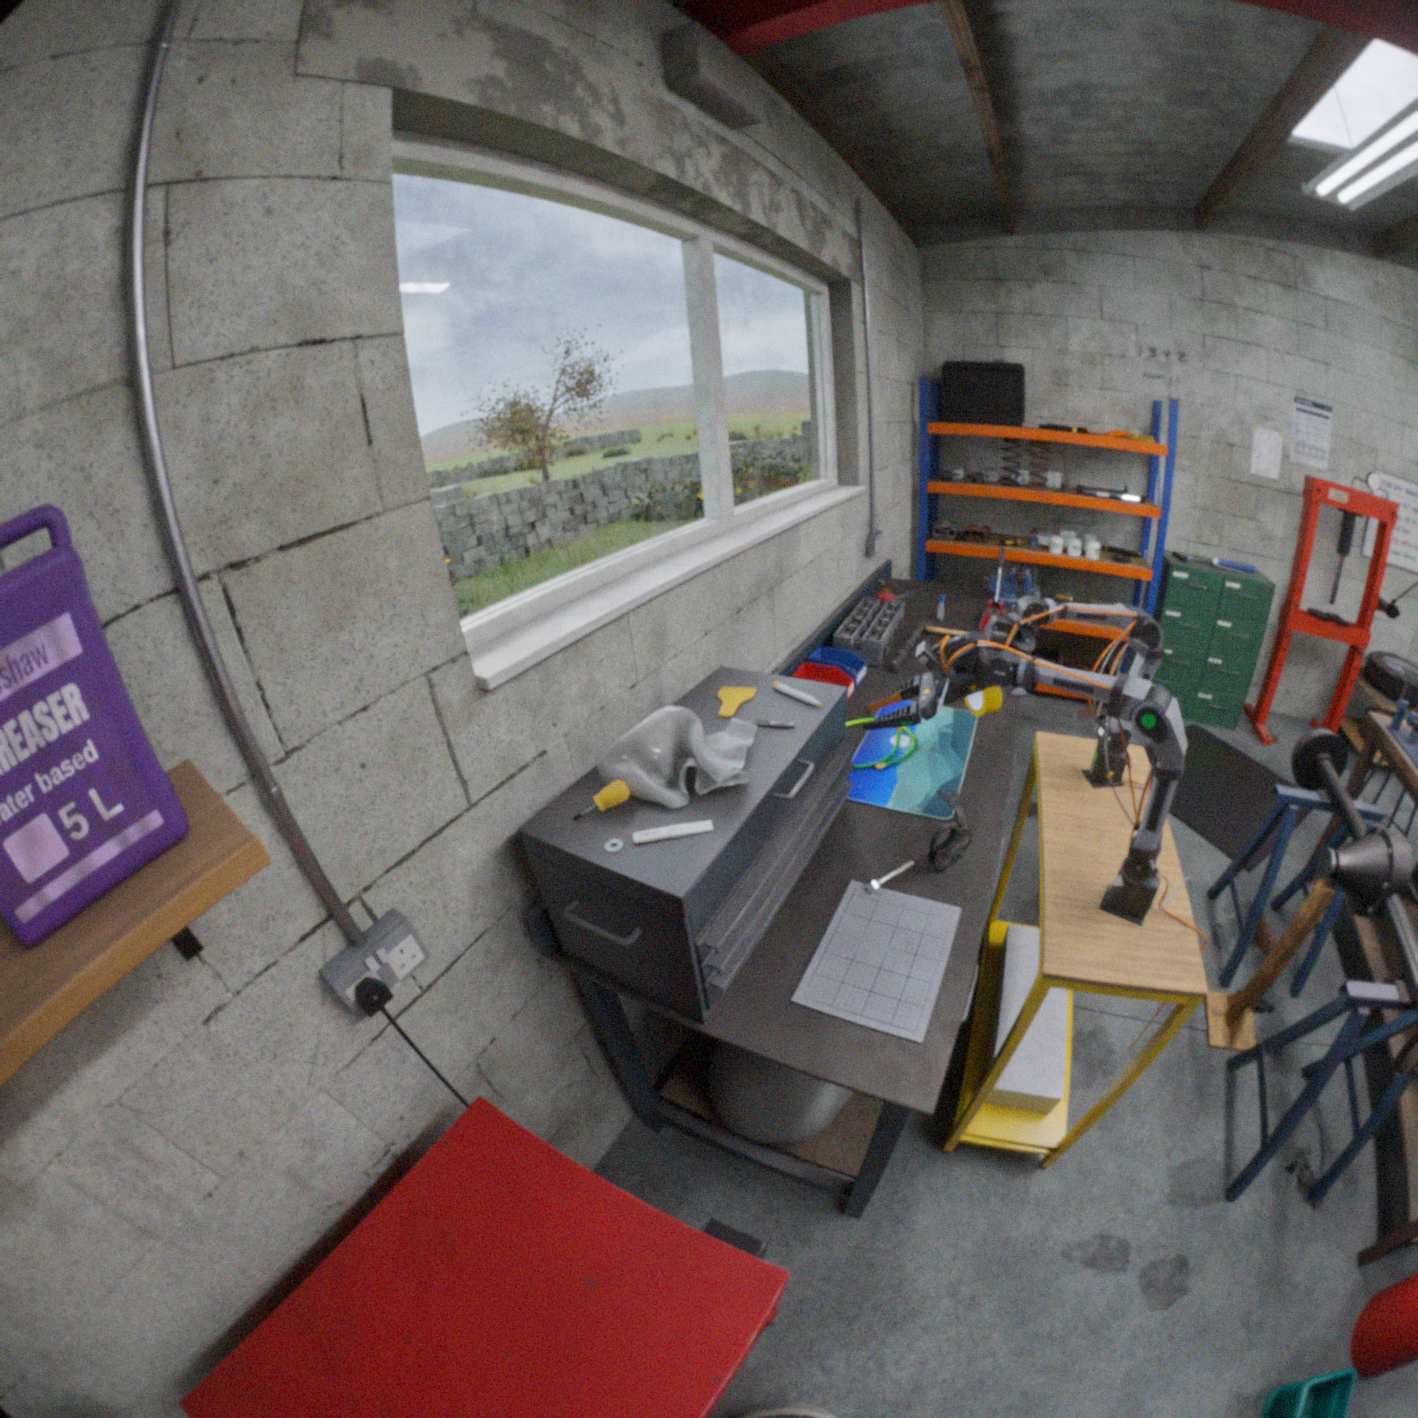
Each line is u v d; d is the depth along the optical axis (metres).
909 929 0.965
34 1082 0.235
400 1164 0.730
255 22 0.173
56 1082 0.262
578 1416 0.320
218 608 0.459
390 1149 0.714
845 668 1.802
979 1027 1.470
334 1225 0.588
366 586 0.622
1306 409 2.066
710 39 0.710
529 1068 1.031
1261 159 0.935
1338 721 2.449
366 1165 0.666
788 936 0.987
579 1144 1.232
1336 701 2.496
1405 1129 0.590
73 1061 0.291
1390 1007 0.645
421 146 0.532
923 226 2.752
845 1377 0.750
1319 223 1.368
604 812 0.854
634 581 1.169
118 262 0.236
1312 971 1.378
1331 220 1.286
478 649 0.902
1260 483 2.465
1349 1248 0.484
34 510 0.201
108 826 0.263
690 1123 1.288
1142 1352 0.580
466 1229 0.535
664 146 0.839
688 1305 0.462
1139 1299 0.719
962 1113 1.169
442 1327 0.402
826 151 1.496
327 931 0.625
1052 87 1.087
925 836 1.181
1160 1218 0.899
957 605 2.436
